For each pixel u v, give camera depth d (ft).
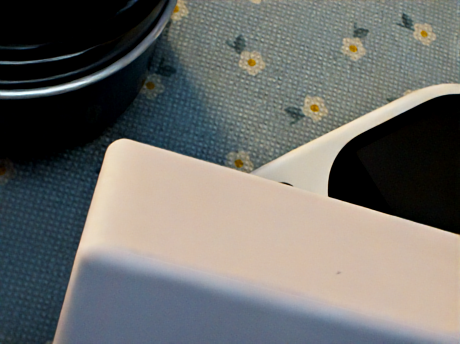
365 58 0.729
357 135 0.615
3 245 0.591
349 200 0.593
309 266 0.251
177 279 0.221
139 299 0.222
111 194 0.253
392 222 0.330
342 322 0.231
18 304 0.580
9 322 0.574
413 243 0.312
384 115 0.626
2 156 0.613
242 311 0.227
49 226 0.604
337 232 0.293
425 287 0.269
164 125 0.656
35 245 0.597
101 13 0.502
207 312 0.226
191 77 0.677
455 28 0.768
